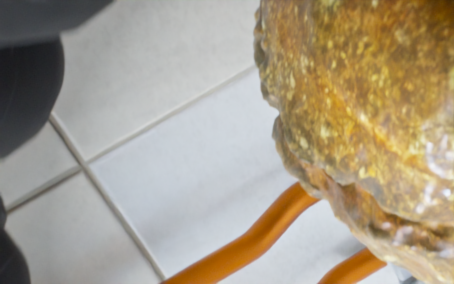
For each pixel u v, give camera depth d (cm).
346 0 31.7
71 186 53.8
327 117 33.1
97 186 54.6
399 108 30.7
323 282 61.3
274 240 56.7
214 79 53.6
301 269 62.3
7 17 9.1
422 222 33.7
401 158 31.4
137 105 52.8
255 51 38.4
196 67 52.9
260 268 61.2
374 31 31.1
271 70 35.4
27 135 12.3
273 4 35.2
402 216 32.6
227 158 56.4
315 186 37.3
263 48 35.9
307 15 33.0
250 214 58.9
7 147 12.1
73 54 50.1
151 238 57.3
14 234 54.0
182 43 51.9
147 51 51.5
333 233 61.8
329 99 32.8
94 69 50.9
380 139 31.6
